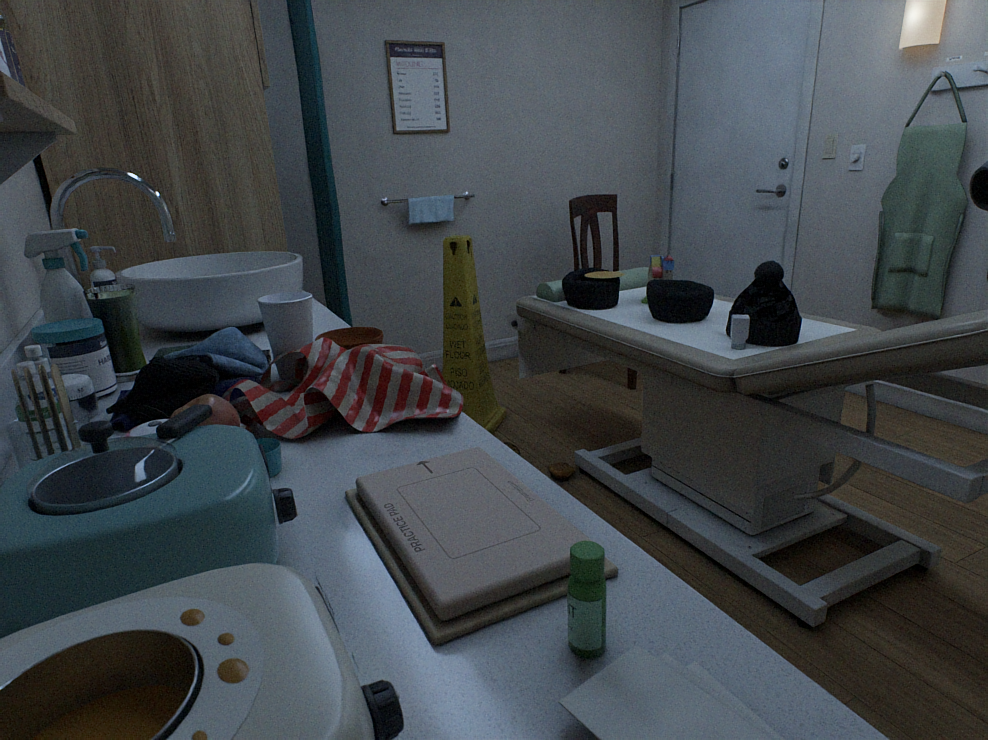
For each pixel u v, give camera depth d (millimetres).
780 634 1706
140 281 1299
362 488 656
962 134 2625
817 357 1439
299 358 1022
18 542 449
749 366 1631
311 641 341
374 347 996
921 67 2766
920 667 1582
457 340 2942
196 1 1607
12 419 875
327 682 313
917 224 2846
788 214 3455
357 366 927
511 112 3728
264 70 1716
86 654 346
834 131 3159
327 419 869
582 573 432
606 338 2143
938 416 2955
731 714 383
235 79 1690
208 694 309
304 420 898
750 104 3562
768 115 3473
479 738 395
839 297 3296
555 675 440
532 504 607
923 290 2859
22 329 1089
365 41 3268
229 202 1761
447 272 2867
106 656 351
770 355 1794
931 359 1219
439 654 464
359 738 296
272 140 3196
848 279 3235
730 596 1857
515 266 4018
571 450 2820
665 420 2215
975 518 2183
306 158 3290
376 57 3312
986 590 1839
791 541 1993
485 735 397
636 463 2674
